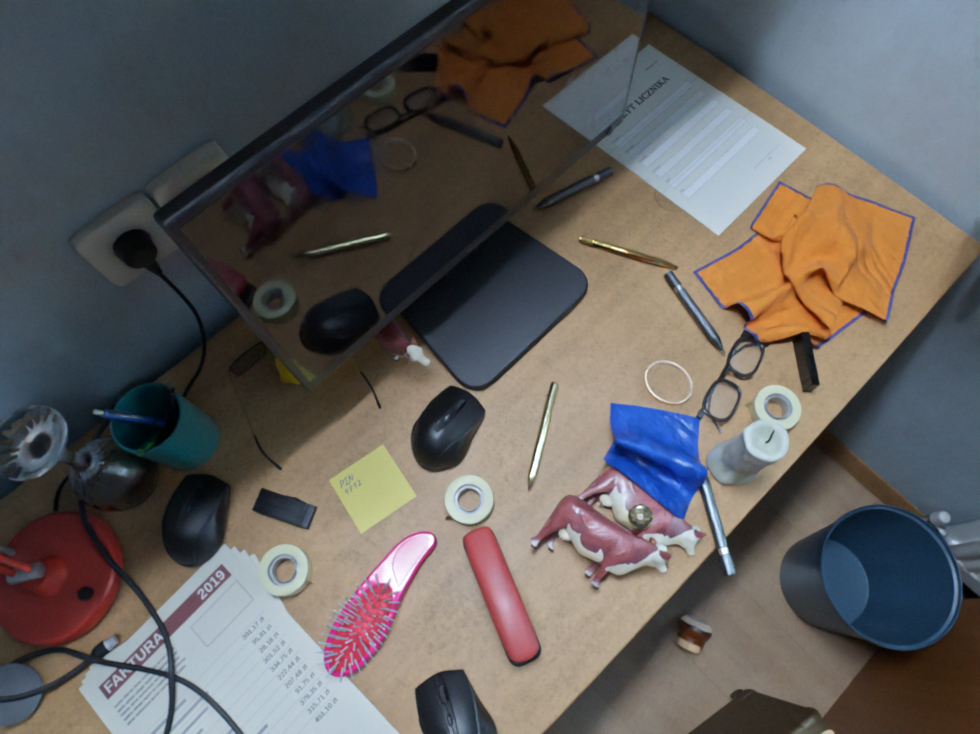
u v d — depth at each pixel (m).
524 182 0.691
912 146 0.844
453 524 0.720
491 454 0.748
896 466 1.335
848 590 1.366
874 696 1.187
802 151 0.898
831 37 0.829
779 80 0.935
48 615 0.669
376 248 0.564
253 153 0.395
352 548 0.712
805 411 0.758
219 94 0.609
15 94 0.480
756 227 0.843
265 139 0.398
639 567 0.697
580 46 0.582
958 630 1.135
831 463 1.474
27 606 0.672
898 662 1.214
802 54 0.878
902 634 1.164
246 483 0.743
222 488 0.721
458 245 0.679
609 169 0.879
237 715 0.649
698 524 0.713
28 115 0.497
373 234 0.546
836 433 1.426
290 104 0.679
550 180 0.739
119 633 0.684
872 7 0.763
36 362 0.677
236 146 0.668
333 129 0.424
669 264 0.828
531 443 0.752
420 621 0.682
